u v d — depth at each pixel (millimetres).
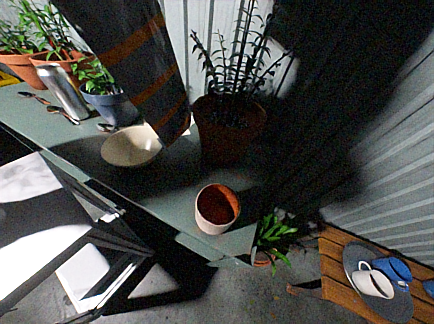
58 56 452
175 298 748
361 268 565
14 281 243
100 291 633
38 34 356
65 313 657
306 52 346
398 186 470
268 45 371
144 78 201
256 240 752
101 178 320
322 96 397
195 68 505
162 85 235
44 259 271
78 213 340
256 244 786
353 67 324
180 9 387
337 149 482
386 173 460
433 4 224
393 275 501
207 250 523
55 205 346
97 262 634
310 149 528
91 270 612
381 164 448
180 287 783
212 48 435
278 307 762
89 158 355
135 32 164
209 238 260
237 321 710
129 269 705
